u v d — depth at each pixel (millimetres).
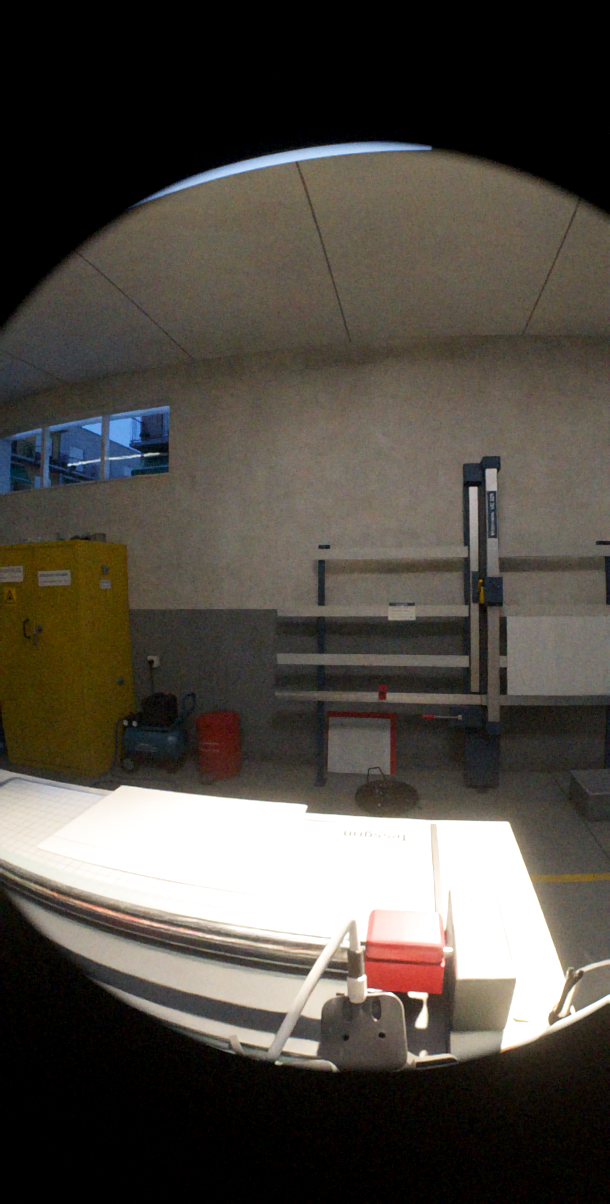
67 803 723
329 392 2724
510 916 499
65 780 2536
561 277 1941
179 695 3019
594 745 2674
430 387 2642
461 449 2647
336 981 406
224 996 375
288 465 2794
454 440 2649
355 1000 195
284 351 2740
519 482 2618
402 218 1607
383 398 2684
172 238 1626
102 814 696
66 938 414
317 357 2716
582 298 2101
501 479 2630
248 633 2916
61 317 2074
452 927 398
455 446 2651
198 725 2663
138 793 783
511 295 2140
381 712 2838
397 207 1540
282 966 420
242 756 2983
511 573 2665
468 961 351
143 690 3055
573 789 2302
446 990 383
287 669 2899
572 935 1348
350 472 2746
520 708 2720
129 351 2601
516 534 2644
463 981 330
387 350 2656
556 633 2466
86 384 2945
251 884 543
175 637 2989
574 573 2615
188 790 2520
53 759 2642
